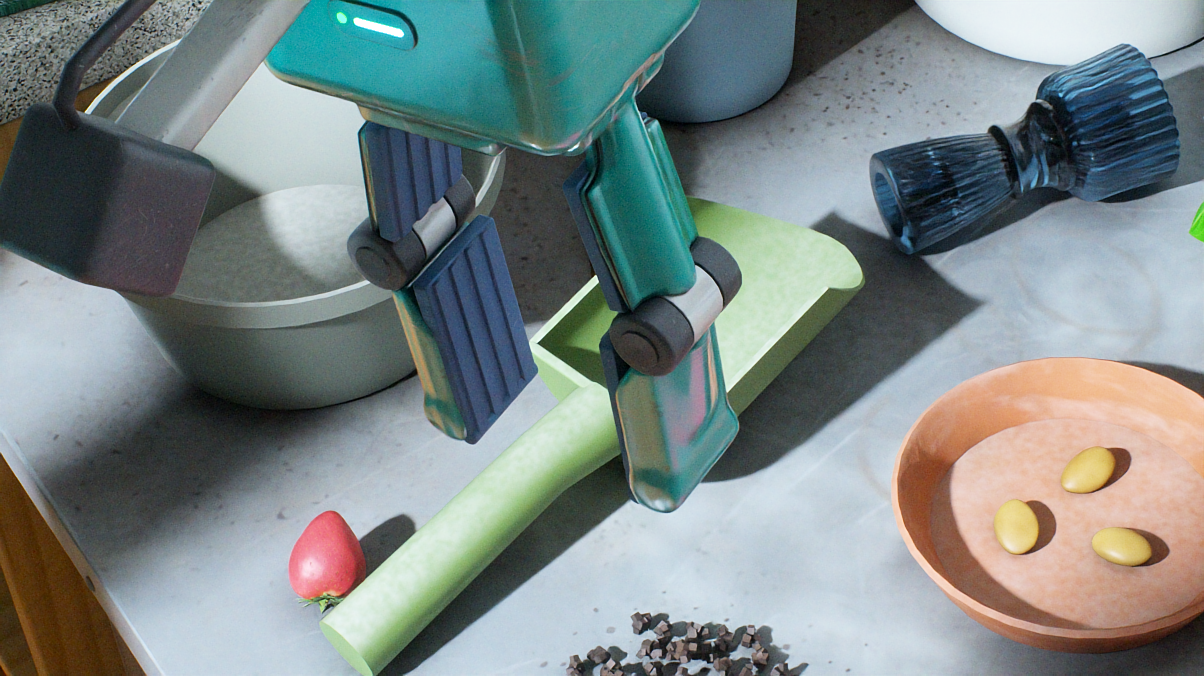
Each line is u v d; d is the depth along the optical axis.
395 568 0.832
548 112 0.465
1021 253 0.950
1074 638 0.805
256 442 0.911
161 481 0.902
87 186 0.419
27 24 1.014
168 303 0.867
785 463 0.888
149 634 0.856
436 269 0.548
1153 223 0.956
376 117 0.500
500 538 0.842
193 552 0.879
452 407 0.566
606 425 0.858
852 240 0.961
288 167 0.990
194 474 0.903
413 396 0.921
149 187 0.423
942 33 1.038
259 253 0.971
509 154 1.005
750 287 0.917
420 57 0.472
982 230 0.960
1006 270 0.945
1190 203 0.962
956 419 0.878
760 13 0.979
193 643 0.852
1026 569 0.845
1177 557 0.845
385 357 0.907
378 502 0.888
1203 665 0.820
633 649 0.839
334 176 0.992
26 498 1.144
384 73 0.481
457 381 0.561
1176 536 0.850
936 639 0.833
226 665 0.845
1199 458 0.868
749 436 0.898
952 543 0.855
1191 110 0.997
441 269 0.548
